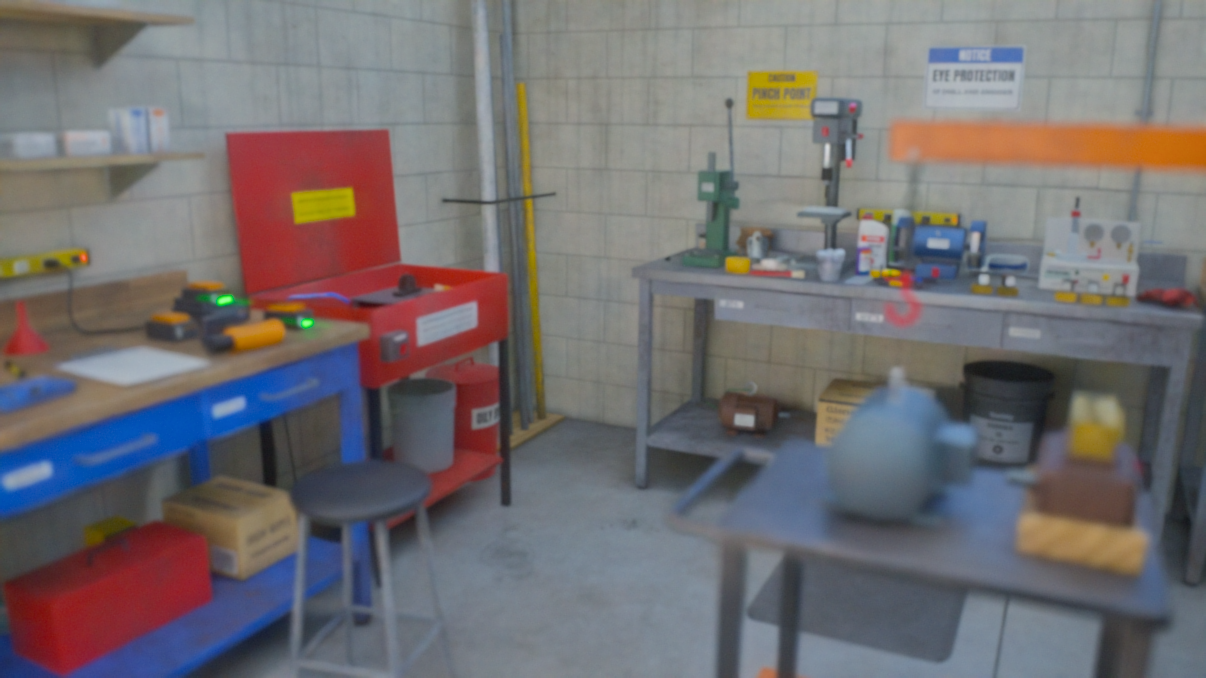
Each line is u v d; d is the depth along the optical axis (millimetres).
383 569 2173
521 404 4489
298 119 3314
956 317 3185
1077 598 1376
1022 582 1419
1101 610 1363
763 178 4085
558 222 4564
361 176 3481
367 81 3610
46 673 2164
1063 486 1494
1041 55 3524
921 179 3803
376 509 2132
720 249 3784
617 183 4387
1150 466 3538
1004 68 3586
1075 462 1493
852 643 2746
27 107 2444
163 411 2077
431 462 3478
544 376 4778
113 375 2094
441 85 4027
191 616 2426
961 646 2732
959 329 3189
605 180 4411
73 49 2538
